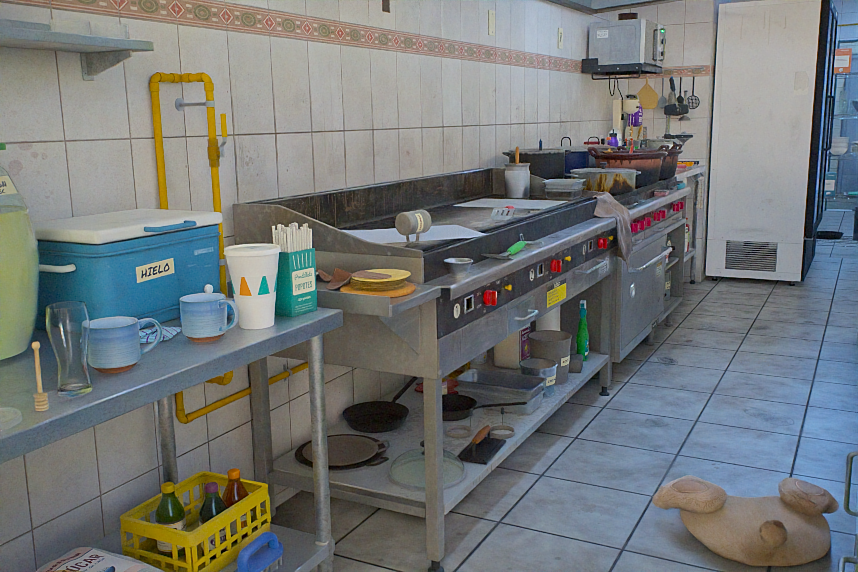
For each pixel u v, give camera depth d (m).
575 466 3.139
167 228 1.825
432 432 2.324
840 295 5.956
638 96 5.853
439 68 3.671
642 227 4.066
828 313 5.436
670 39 6.264
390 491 2.495
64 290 1.786
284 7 2.693
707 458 3.193
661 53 5.621
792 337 4.876
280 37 2.688
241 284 1.798
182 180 2.349
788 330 5.033
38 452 2.001
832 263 7.200
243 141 2.563
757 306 5.665
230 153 2.516
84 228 1.753
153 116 2.222
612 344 3.917
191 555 2.033
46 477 2.026
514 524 2.702
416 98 3.507
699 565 2.443
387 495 2.474
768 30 6.036
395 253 2.263
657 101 6.344
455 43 3.791
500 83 4.276
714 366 4.345
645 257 4.225
